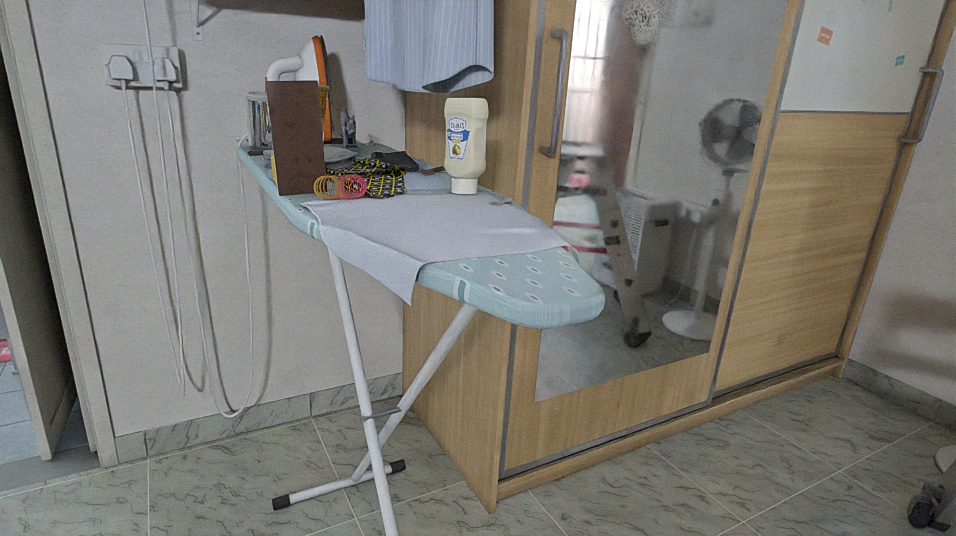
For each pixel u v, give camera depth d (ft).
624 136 4.034
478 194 2.912
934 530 4.755
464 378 4.734
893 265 6.515
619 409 5.085
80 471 4.833
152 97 4.194
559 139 3.766
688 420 5.667
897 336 6.568
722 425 6.017
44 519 4.329
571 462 4.944
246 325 5.120
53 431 4.977
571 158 3.862
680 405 5.558
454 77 3.044
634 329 4.806
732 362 5.918
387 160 3.489
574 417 4.807
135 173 4.300
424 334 5.407
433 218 2.422
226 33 4.293
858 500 5.047
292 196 2.658
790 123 5.068
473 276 1.798
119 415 4.829
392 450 5.325
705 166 4.569
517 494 4.873
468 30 2.777
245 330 5.130
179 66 4.122
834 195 5.828
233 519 4.435
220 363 5.116
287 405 5.567
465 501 4.760
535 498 4.843
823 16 4.806
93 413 4.686
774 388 6.340
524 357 4.276
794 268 5.911
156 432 5.012
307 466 5.052
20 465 4.858
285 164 2.626
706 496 4.983
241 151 3.786
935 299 6.193
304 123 2.611
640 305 4.741
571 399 4.709
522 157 3.632
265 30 4.416
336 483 4.769
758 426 6.038
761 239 5.440
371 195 2.698
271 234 4.961
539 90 3.564
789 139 5.138
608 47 3.710
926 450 5.807
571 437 4.876
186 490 4.695
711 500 4.940
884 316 6.664
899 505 5.017
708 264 5.019
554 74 3.579
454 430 5.052
